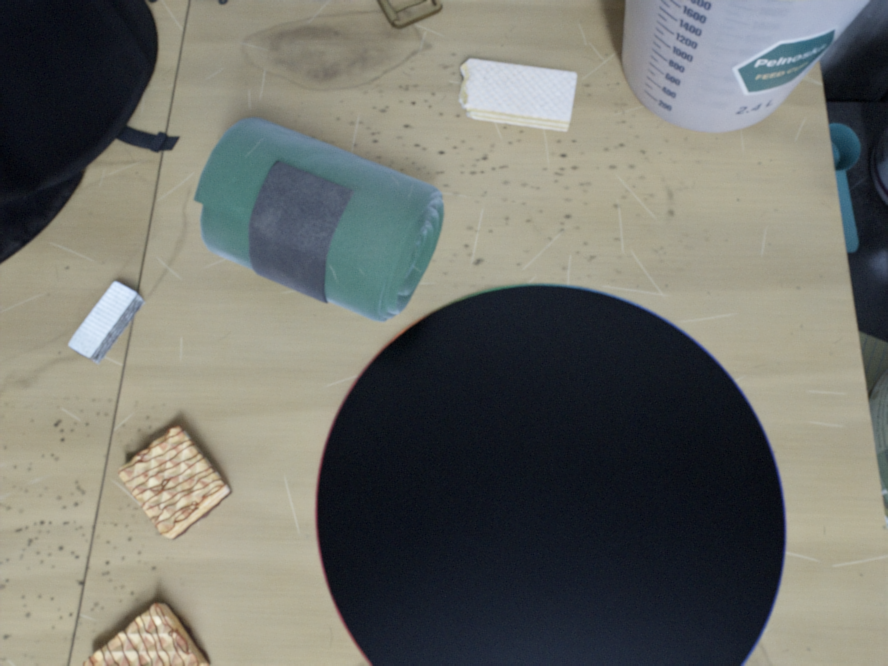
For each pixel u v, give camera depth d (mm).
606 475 494
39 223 551
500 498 491
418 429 507
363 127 586
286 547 486
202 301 543
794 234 547
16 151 516
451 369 520
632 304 532
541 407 510
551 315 531
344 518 490
